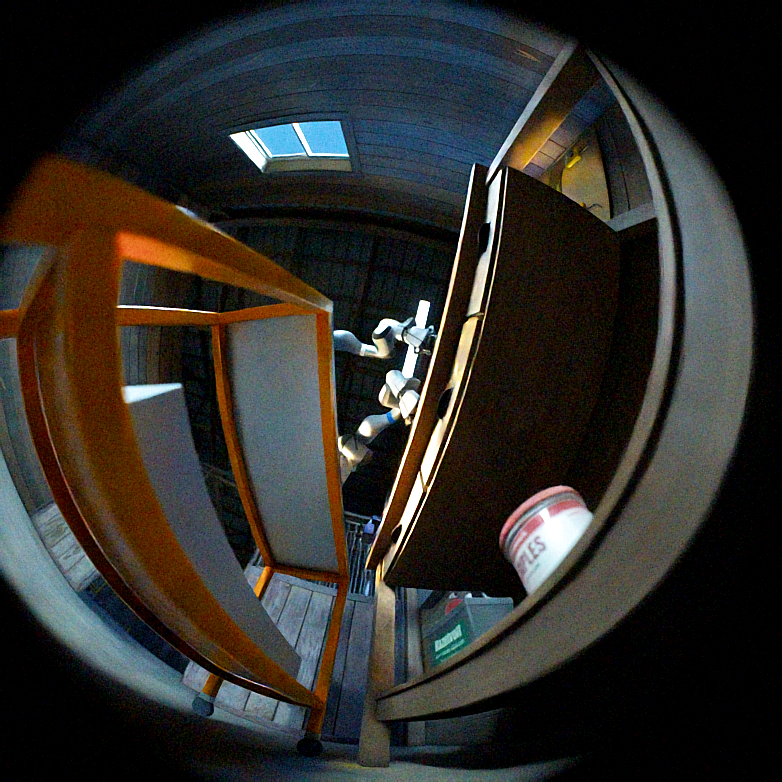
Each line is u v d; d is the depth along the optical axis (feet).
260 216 9.494
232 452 2.267
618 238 1.260
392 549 2.559
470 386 1.816
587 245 1.369
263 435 2.303
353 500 21.600
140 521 0.301
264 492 2.493
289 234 10.717
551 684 0.677
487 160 3.265
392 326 3.808
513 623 0.492
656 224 0.721
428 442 2.434
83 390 0.205
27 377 0.290
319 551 2.670
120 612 6.310
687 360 0.213
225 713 1.015
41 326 0.302
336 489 2.259
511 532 0.911
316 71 1.373
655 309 1.117
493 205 1.542
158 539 0.337
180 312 1.418
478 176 1.674
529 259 1.506
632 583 0.213
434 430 2.305
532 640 0.389
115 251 0.215
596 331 1.574
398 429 16.761
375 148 3.809
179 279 7.447
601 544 0.362
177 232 0.355
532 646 0.372
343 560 2.535
